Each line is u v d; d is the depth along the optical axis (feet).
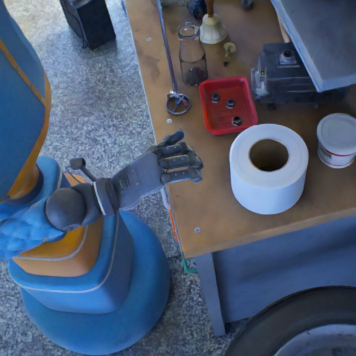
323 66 2.232
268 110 3.775
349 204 3.297
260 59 3.471
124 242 5.391
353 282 5.336
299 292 3.576
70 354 5.832
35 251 4.333
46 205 2.662
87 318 5.443
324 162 3.474
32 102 3.256
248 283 4.494
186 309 5.983
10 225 2.698
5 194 3.088
